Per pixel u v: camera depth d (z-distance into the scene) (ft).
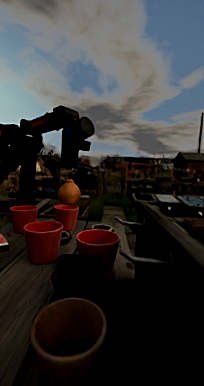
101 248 1.316
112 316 1.067
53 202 13.734
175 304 0.573
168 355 0.616
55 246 1.628
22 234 2.314
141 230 1.200
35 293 1.240
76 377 0.600
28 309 1.092
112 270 1.563
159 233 0.779
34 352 0.604
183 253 0.536
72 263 1.265
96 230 1.639
